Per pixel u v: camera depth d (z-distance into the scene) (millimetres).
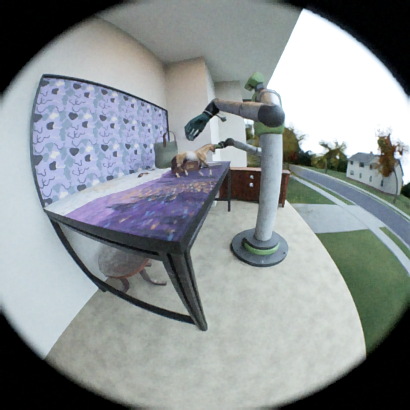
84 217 228
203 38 612
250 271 880
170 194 341
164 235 165
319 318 349
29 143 210
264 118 322
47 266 333
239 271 896
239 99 2080
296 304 518
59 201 424
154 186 453
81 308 443
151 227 186
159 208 254
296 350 216
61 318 238
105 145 757
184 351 336
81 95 390
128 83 766
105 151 770
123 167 985
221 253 1114
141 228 184
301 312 449
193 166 760
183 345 374
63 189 487
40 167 314
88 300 536
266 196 871
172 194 339
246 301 639
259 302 613
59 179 452
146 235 166
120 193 406
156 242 163
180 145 1816
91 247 709
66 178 500
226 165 1015
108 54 338
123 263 646
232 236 1343
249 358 261
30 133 179
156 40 542
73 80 254
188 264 219
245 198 2182
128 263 648
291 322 411
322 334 233
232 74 1623
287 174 1669
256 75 496
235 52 911
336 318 278
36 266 256
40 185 331
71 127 439
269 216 917
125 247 211
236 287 759
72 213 256
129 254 725
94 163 695
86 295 540
